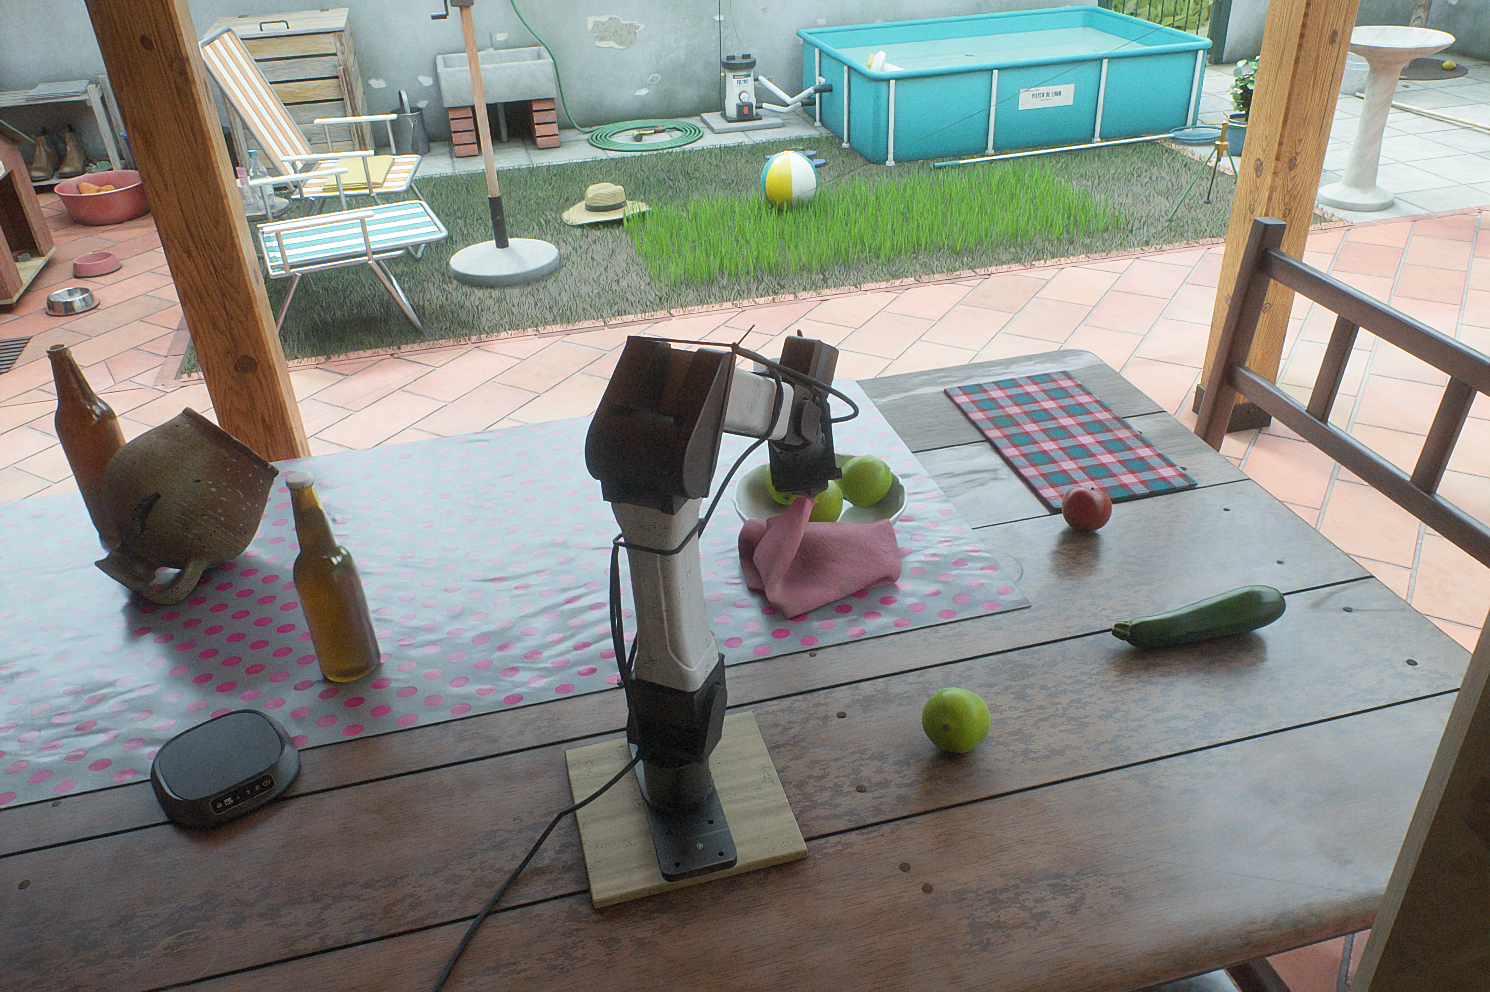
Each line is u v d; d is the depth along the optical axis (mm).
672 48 6647
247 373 2543
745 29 6698
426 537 1561
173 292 4652
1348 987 1824
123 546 1440
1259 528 1510
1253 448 3274
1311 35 2790
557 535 1554
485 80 6058
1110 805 1114
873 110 5733
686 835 1073
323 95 5676
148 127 2253
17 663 1360
